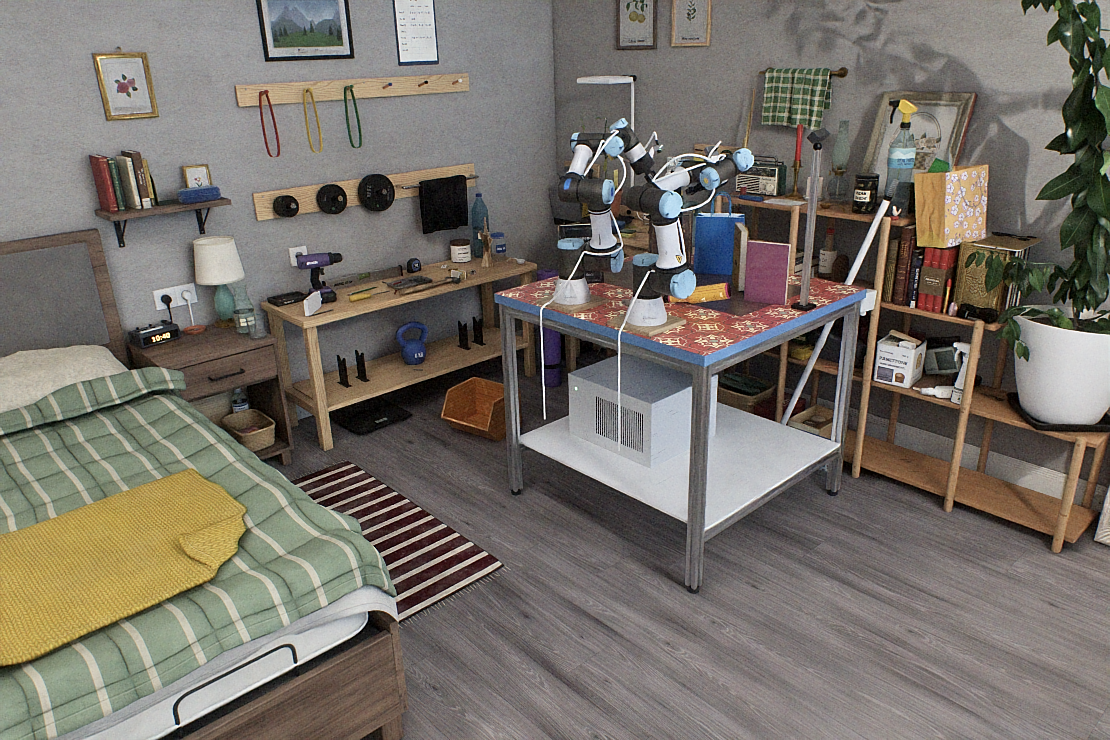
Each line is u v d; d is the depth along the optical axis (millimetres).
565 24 4382
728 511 2686
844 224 3506
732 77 3716
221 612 1700
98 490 2230
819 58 3389
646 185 2403
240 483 2221
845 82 3335
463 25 4082
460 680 2326
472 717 2196
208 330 3485
